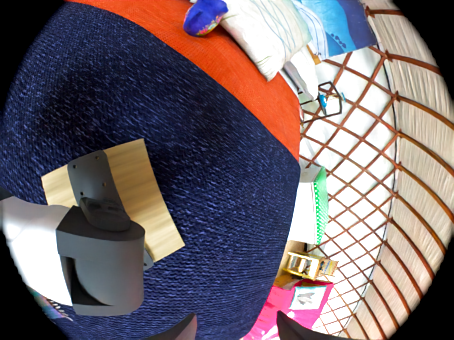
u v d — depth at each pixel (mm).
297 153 578
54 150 90
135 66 178
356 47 451
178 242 207
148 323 127
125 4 116
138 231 81
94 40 101
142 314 129
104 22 96
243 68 403
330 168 1535
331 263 1302
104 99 148
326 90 981
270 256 384
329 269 1272
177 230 210
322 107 924
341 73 765
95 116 140
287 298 1017
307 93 702
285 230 449
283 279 1355
